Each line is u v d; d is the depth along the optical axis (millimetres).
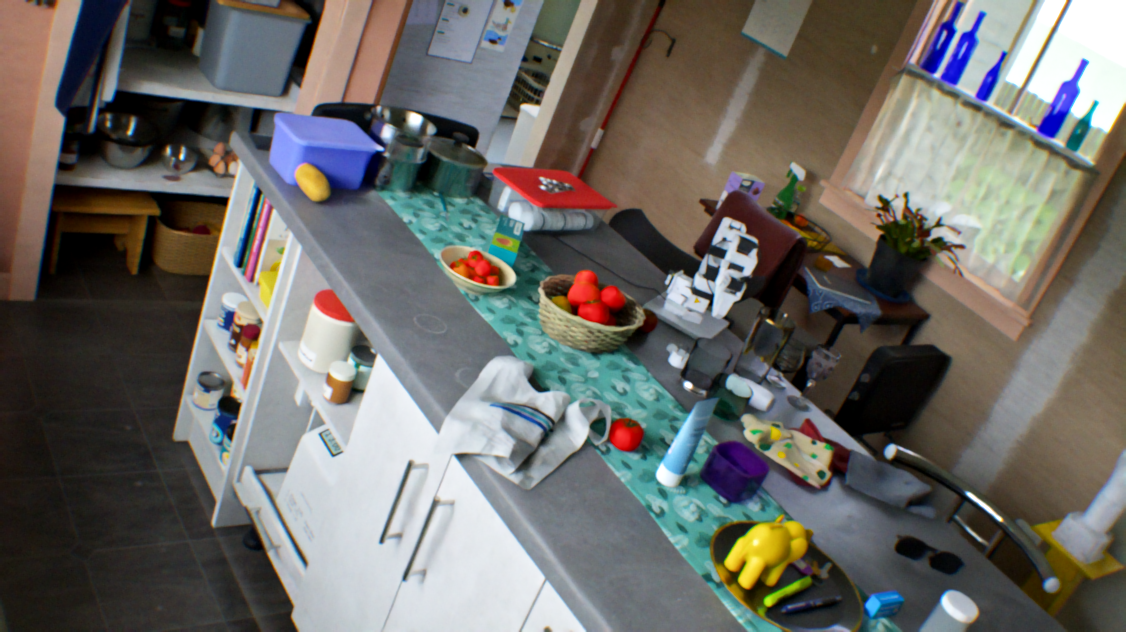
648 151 4984
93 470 2514
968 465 3655
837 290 3540
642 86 5021
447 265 2096
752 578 1514
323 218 2129
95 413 2705
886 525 1865
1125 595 2766
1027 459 3475
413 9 3596
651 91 4972
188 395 2663
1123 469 2582
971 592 1761
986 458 3599
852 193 4121
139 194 3346
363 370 2184
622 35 5084
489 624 1594
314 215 2126
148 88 3020
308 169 2157
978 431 3628
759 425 1962
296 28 3201
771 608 1501
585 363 1991
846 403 3522
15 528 2246
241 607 2317
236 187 2410
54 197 3115
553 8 7262
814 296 3493
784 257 3439
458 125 2714
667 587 1468
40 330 2923
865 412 3510
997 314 3564
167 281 3430
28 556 2192
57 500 2375
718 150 4634
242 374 2422
